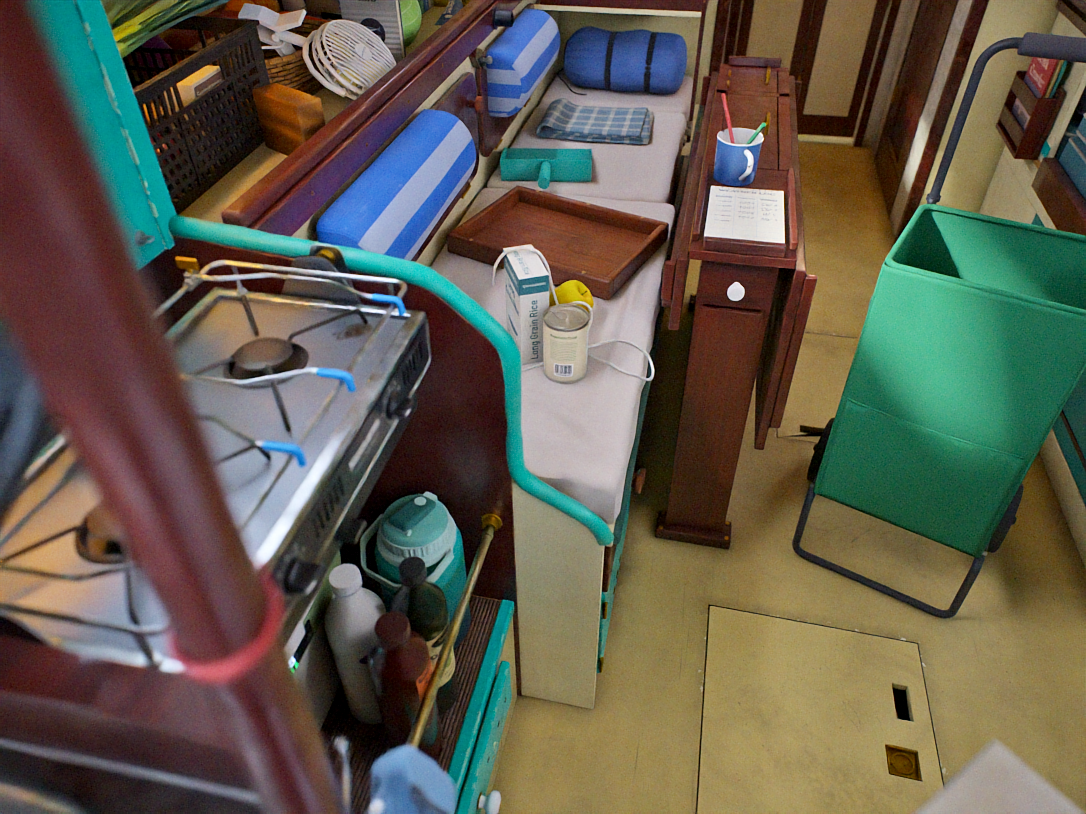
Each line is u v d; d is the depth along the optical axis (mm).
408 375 854
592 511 1113
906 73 2991
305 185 1054
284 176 1018
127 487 239
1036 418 1248
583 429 1185
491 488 1105
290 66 1352
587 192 1862
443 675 1057
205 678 301
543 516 1124
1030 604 1605
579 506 1101
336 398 773
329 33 1451
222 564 275
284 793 370
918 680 1473
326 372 717
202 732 413
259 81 1241
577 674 1366
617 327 1407
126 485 239
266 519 651
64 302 199
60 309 199
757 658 1507
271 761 350
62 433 725
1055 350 1177
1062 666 1499
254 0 1740
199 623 284
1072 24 2127
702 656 1511
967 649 1524
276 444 641
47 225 187
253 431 736
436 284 904
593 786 1323
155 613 582
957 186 2571
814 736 1390
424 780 501
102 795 457
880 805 1302
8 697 428
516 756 1363
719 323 1377
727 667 1492
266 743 341
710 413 1507
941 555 1699
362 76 1351
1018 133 2205
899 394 1351
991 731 1400
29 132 177
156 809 451
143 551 260
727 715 1419
